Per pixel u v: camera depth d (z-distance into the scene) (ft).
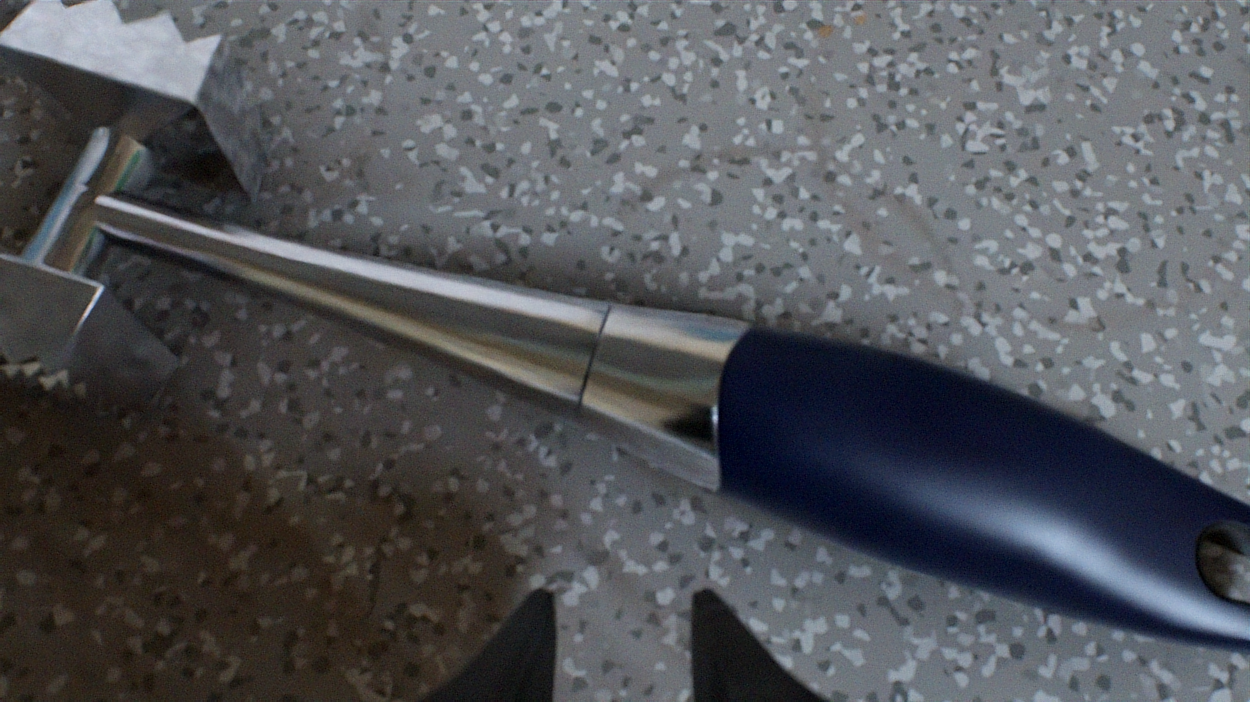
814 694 0.335
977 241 0.681
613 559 0.608
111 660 0.582
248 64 0.708
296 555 0.603
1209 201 0.696
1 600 0.591
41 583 0.594
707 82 0.714
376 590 0.598
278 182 0.680
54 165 0.679
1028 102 0.716
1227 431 0.644
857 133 0.705
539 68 0.714
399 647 0.589
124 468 0.617
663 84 0.712
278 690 0.579
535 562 0.606
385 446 0.626
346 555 0.604
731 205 0.684
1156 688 0.594
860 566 0.611
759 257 0.673
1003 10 0.740
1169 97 0.721
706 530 0.615
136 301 0.651
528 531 0.612
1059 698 0.590
